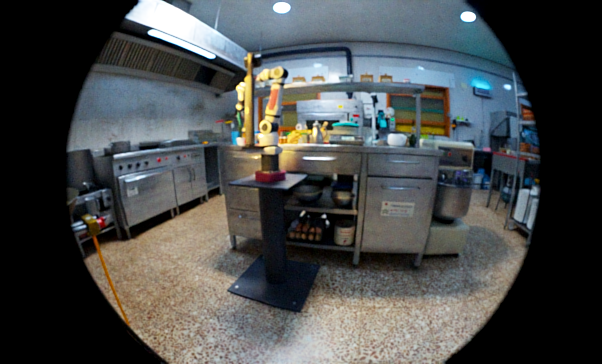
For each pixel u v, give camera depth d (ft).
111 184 4.636
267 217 3.660
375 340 2.426
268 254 3.825
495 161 6.912
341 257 5.081
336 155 4.152
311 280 4.125
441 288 3.343
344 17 9.714
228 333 2.575
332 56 13.672
